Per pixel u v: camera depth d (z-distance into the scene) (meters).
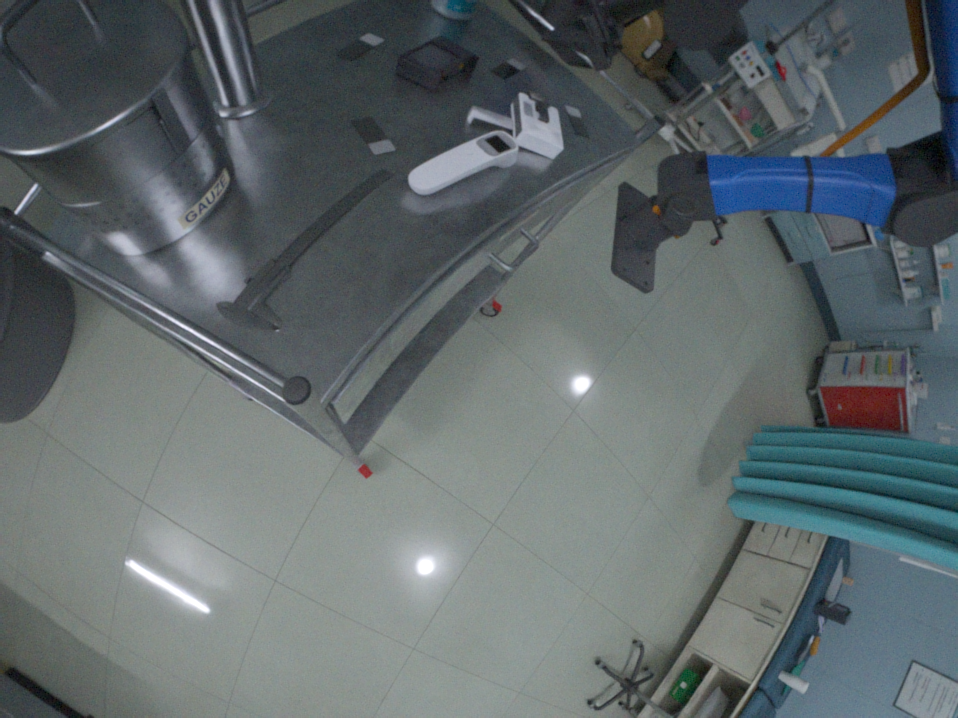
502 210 0.220
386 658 1.238
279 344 0.202
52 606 0.518
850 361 1.558
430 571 1.204
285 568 0.974
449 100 0.119
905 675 1.111
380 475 1.018
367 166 0.145
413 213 0.192
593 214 0.899
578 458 1.301
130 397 0.524
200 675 0.918
